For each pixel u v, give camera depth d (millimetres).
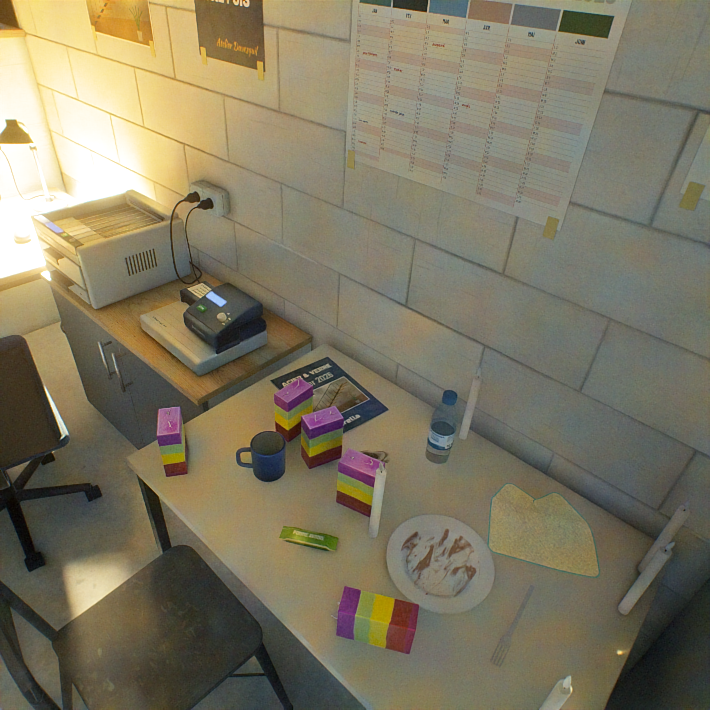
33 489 1957
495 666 972
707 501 1113
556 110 986
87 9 1879
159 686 1169
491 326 1293
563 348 1187
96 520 1998
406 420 1473
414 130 1204
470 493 1285
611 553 1178
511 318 1245
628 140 929
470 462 1365
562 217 1063
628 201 970
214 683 1182
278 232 1692
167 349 1667
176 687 1170
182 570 1387
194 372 1593
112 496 2088
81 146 2373
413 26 1102
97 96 2092
